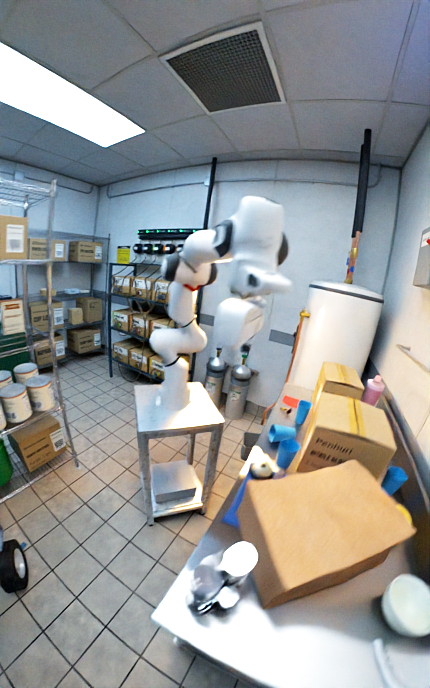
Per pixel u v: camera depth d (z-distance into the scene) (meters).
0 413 0.875
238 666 0.194
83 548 0.879
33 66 0.626
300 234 1.854
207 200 2.048
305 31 0.499
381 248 1.567
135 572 0.830
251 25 0.505
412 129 0.863
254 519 0.407
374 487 0.446
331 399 0.789
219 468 1.672
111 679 0.369
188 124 1.368
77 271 2.987
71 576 0.719
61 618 0.527
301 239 1.862
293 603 0.302
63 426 1.779
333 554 0.300
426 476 0.517
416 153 0.981
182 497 1.211
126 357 2.588
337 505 0.408
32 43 0.496
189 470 1.342
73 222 2.669
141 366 2.396
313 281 1.483
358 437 0.585
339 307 1.295
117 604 0.657
